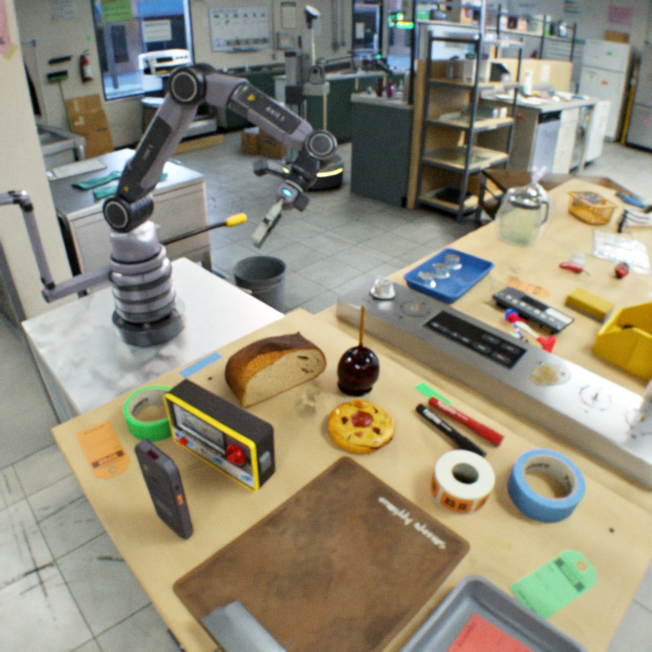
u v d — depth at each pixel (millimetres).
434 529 574
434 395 794
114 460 704
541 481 620
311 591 515
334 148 818
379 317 991
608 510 560
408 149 3763
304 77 4298
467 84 3166
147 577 539
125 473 683
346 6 7743
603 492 586
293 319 1017
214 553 565
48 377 1416
